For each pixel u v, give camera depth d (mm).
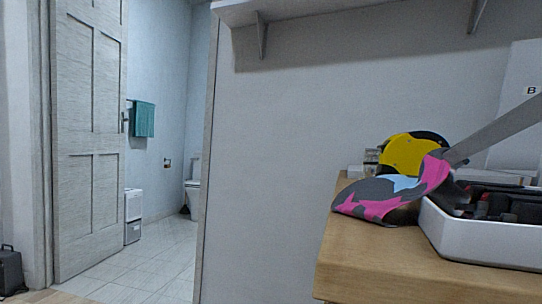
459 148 358
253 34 1329
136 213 3206
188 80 4458
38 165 2025
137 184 3680
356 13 1161
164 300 2033
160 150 4041
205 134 1471
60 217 2173
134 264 2646
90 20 2223
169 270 2522
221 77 1414
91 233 2547
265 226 1419
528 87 937
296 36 1259
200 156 4332
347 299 248
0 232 2241
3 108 2081
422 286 225
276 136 1345
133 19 3233
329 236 319
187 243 3221
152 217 4058
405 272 230
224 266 1534
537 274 226
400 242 300
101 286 2231
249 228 1453
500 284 210
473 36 1030
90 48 2282
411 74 1115
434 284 222
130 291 2157
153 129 3640
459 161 360
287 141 1328
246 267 1485
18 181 2114
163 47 3794
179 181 4630
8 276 2057
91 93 2350
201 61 4337
